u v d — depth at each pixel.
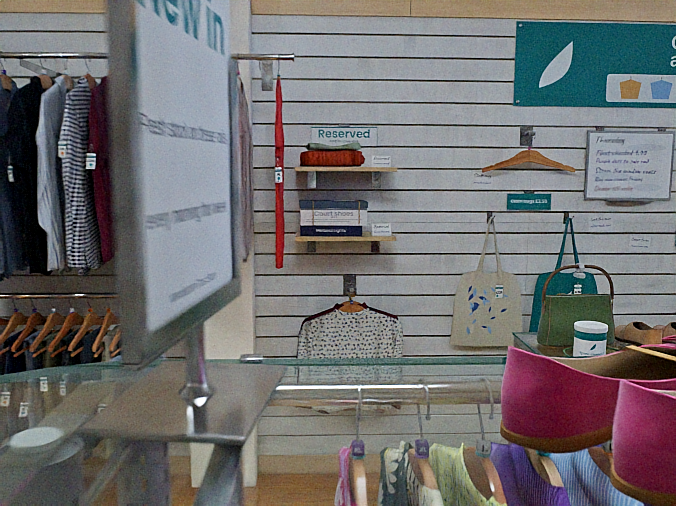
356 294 3.057
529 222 3.042
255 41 2.873
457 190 3.017
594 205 3.042
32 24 2.823
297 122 2.931
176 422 0.418
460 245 3.043
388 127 2.951
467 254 3.063
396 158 2.973
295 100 2.917
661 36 2.936
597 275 3.092
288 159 2.953
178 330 0.416
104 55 2.460
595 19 2.908
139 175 0.350
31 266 2.410
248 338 2.941
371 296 3.062
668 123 3.001
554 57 2.931
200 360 0.466
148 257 0.376
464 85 2.938
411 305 3.075
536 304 3.057
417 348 3.107
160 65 0.388
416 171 2.985
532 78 2.940
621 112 2.984
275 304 3.047
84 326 2.554
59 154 2.246
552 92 2.953
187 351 0.465
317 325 2.941
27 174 2.340
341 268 3.036
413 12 2.871
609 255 3.080
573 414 0.384
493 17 2.888
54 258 2.372
